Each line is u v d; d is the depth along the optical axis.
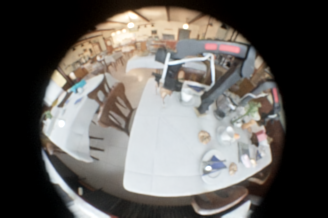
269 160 0.275
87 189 0.618
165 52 0.172
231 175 0.278
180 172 0.320
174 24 2.047
